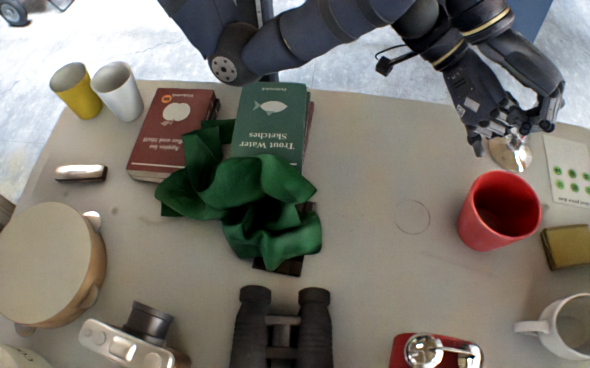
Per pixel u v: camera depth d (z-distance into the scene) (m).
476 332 0.473
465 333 0.473
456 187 0.581
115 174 0.589
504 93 0.440
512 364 0.450
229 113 0.649
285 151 0.540
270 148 0.543
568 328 0.462
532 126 0.364
